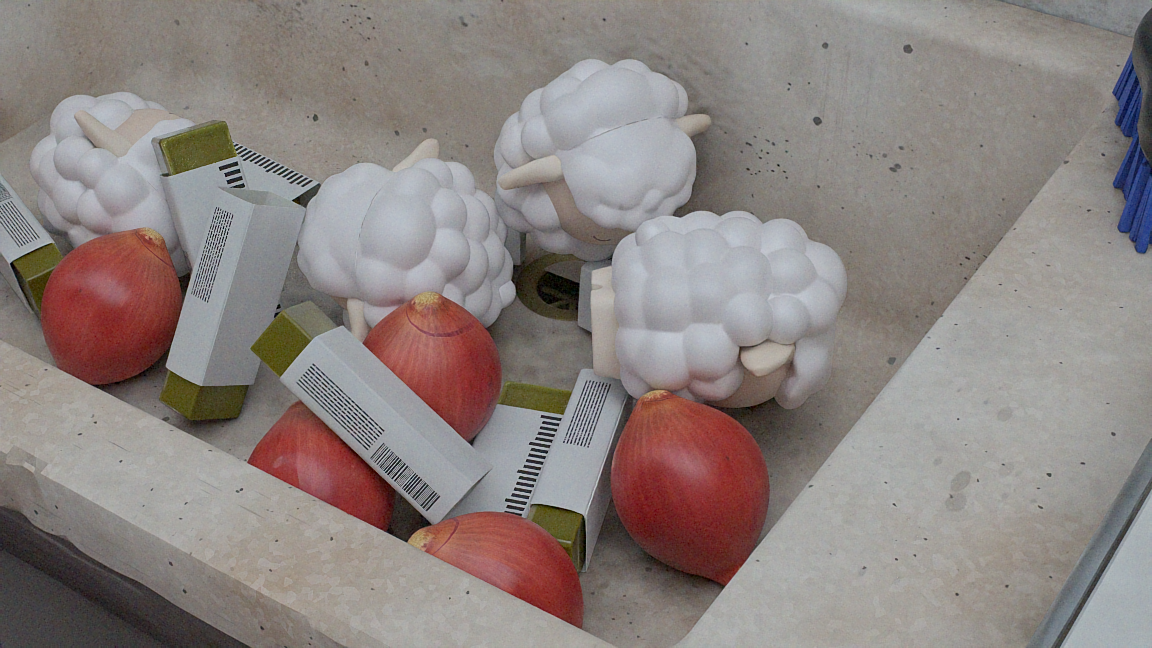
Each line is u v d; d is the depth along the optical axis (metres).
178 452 0.606
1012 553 0.560
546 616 0.545
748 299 0.780
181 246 0.918
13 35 1.042
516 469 0.823
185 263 0.946
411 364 0.802
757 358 0.780
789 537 0.568
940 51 0.822
